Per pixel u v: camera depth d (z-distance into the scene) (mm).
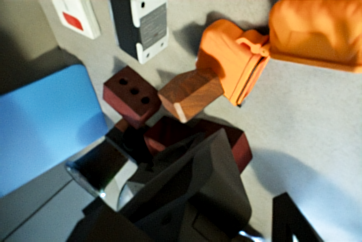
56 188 782
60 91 568
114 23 340
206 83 273
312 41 219
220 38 277
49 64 592
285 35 230
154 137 472
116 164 622
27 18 518
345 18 196
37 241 825
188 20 331
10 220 709
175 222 81
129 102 443
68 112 610
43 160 642
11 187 629
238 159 393
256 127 376
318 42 216
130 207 112
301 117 319
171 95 273
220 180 89
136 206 112
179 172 129
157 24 337
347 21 196
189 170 134
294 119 327
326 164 342
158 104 474
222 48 281
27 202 723
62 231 897
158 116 524
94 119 671
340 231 407
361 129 284
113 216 67
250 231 590
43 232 827
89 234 61
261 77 318
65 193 823
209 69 299
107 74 540
